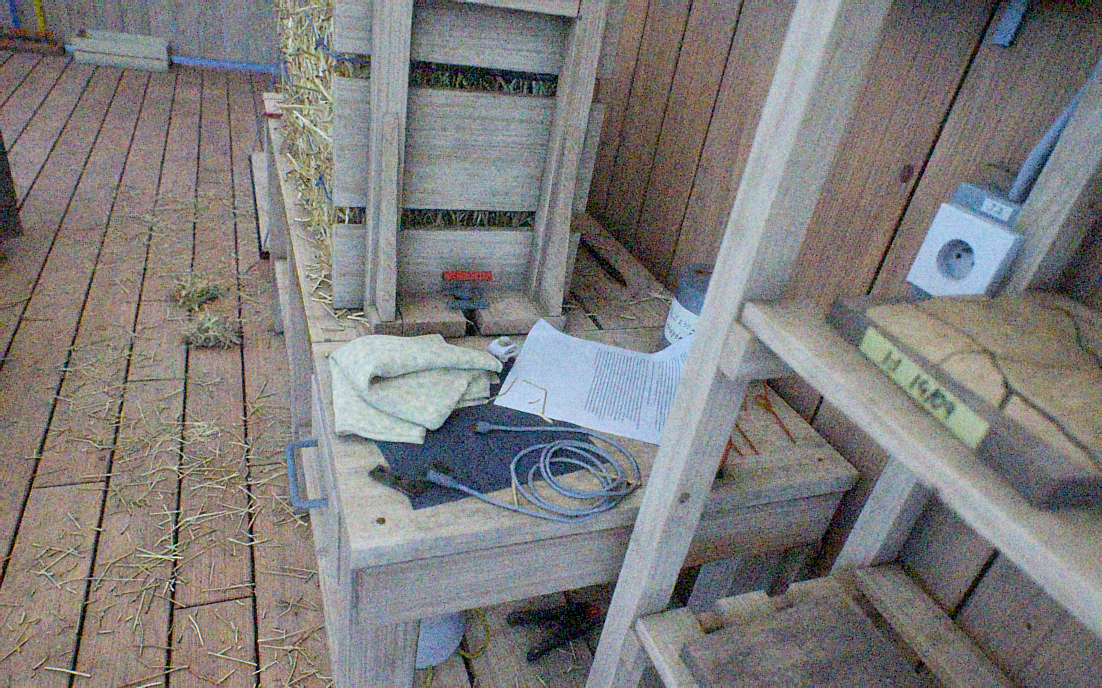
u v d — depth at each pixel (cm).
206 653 132.8
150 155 340.3
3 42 445.7
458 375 88.4
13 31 450.2
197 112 407.7
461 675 108.7
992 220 68.9
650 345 109.1
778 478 86.0
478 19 88.5
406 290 104.8
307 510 164.6
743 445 90.6
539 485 78.1
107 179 308.4
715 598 101.0
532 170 101.6
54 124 353.8
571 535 76.8
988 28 74.5
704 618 76.1
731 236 54.7
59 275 236.5
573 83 93.2
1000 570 76.0
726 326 55.8
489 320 101.9
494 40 90.4
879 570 84.0
